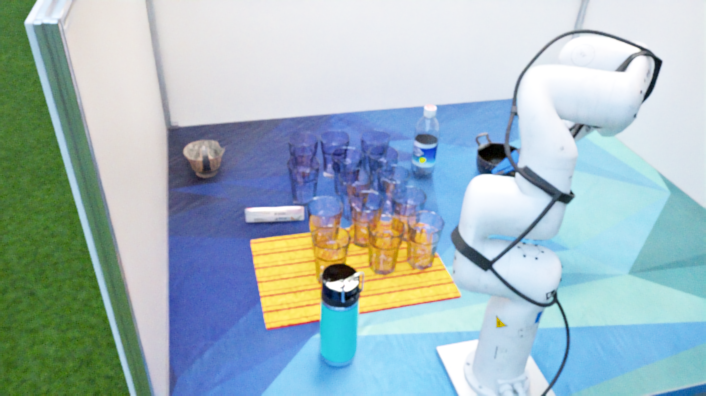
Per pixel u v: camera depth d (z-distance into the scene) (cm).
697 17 159.9
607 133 117.1
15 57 419.4
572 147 87.7
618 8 189.2
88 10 75.2
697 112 163.5
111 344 209.6
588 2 202.8
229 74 187.6
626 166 182.0
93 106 71.0
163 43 177.0
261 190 164.4
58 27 49.3
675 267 143.3
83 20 71.0
